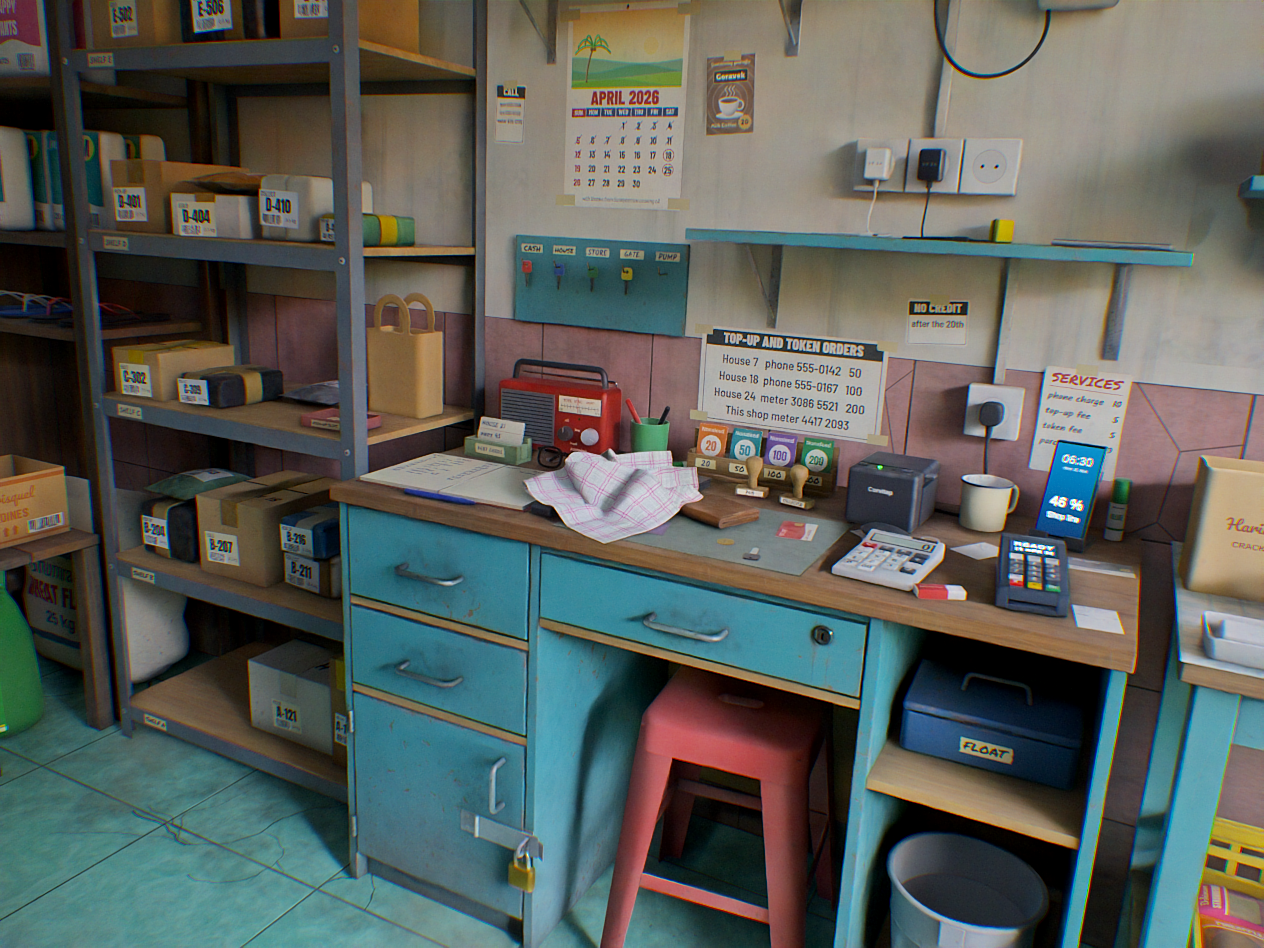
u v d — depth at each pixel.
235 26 1.728
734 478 1.761
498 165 1.975
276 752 2.065
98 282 2.605
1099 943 1.732
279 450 2.421
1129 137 1.469
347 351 1.728
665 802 1.803
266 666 2.100
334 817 2.005
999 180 1.533
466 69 1.890
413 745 1.680
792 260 1.740
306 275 2.266
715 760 1.504
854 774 1.315
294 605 1.942
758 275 1.669
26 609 2.533
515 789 1.594
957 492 1.689
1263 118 1.390
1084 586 1.316
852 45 1.622
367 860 1.835
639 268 1.864
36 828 1.926
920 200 1.622
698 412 1.878
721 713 1.574
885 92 1.613
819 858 1.682
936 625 1.207
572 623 1.476
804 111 1.679
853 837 1.334
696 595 1.369
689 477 1.613
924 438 1.697
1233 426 1.483
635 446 1.827
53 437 2.673
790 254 1.739
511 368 2.059
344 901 1.765
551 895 1.688
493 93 1.948
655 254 1.843
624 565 1.415
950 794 1.283
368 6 1.691
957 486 1.687
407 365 1.970
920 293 1.651
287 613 1.936
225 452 2.484
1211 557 1.299
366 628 1.676
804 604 1.299
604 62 1.823
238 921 1.702
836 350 1.733
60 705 2.394
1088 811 1.183
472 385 2.106
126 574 2.148
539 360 1.918
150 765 2.158
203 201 1.885
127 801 2.026
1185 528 1.540
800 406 1.783
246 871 1.830
